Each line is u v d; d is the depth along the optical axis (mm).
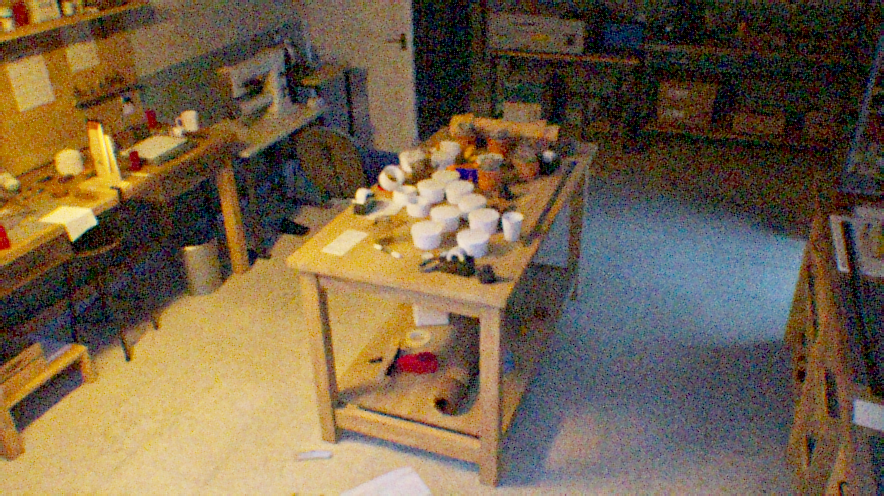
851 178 3197
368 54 5701
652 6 6179
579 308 4050
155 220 4548
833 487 2081
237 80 4340
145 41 4242
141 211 4424
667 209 5147
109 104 4042
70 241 3536
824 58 5265
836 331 2248
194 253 4099
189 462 3074
